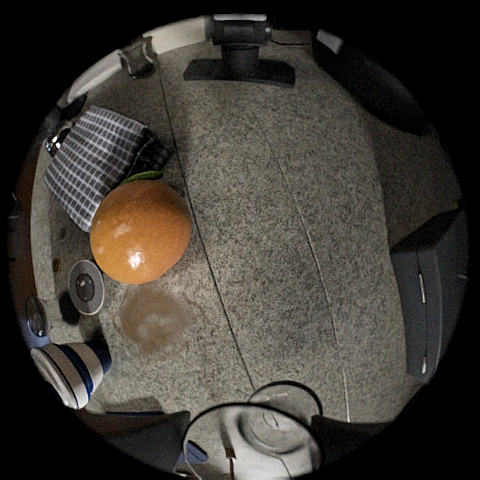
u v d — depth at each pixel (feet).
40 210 0.786
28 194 3.886
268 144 0.807
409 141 0.829
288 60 0.873
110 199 0.444
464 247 0.467
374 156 0.808
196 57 0.874
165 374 0.720
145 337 0.733
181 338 0.736
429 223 0.711
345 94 0.848
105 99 0.850
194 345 0.734
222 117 0.819
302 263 0.762
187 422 0.214
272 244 0.768
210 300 0.750
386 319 0.739
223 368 0.725
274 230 0.773
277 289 0.754
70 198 0.577
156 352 0.729
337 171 0.797
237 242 0.769
